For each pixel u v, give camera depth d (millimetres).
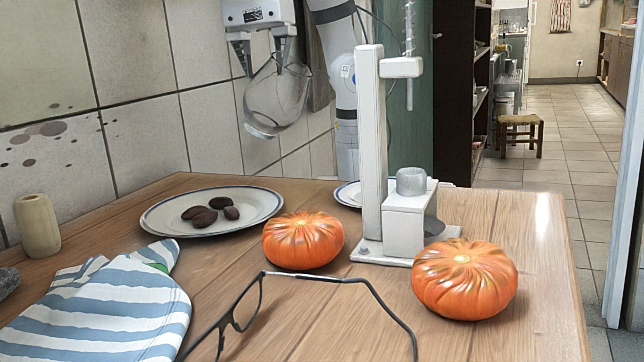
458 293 388
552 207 639
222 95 1099
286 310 450
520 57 4969
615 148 3886
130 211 745
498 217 621
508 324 405
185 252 588
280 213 690
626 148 1579
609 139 4162
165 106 927
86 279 507
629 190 1559
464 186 3035
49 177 708
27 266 582
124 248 612
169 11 924
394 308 440
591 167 3467
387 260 516
